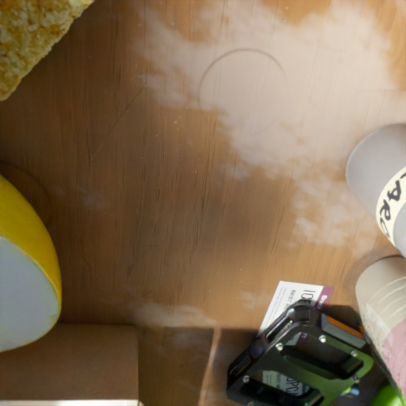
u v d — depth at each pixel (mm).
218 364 406
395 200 258
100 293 350
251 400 398
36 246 232
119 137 289
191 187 313
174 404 427
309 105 294
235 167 310
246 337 393
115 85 273
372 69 287
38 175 296
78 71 266
